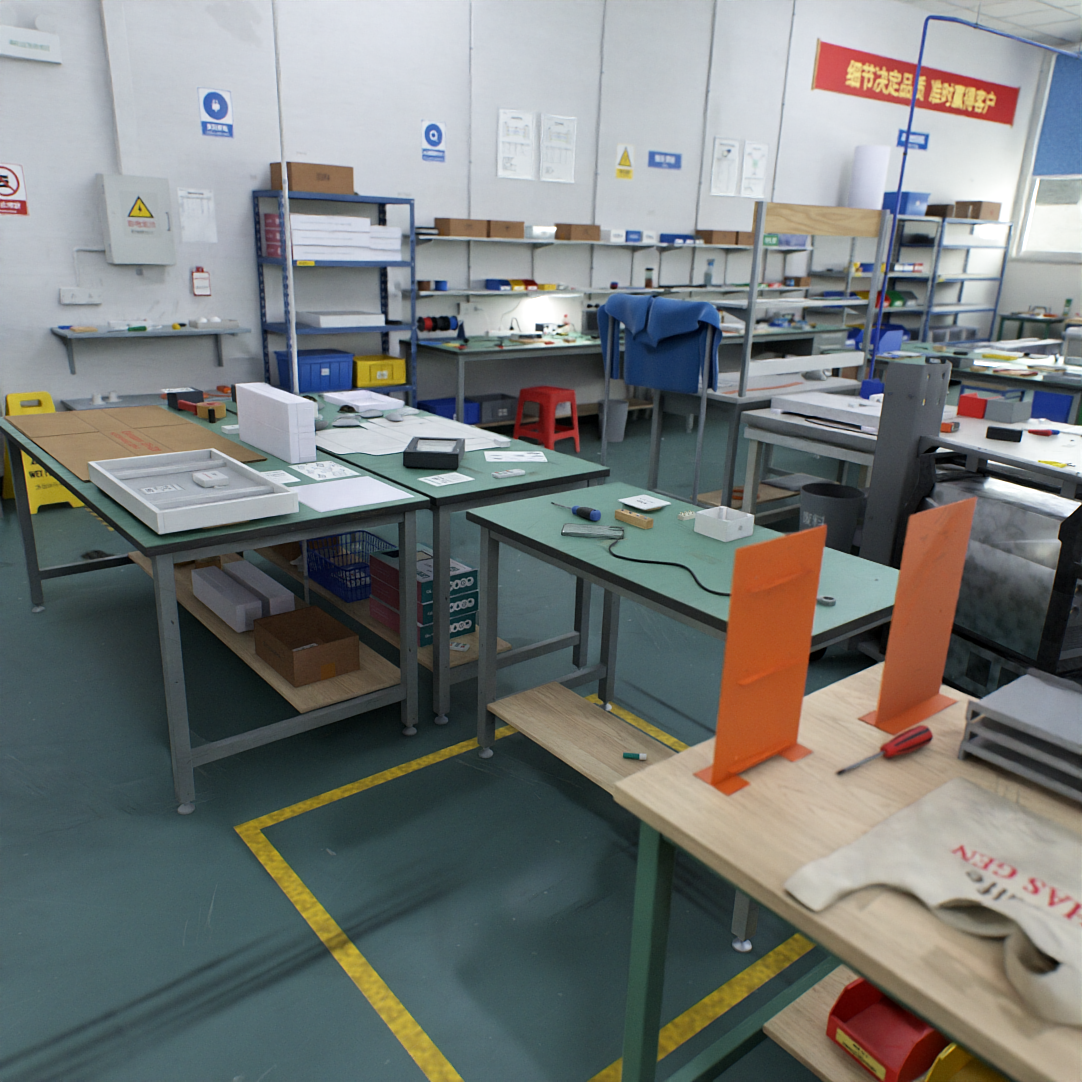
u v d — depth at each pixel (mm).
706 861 1210
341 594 3539
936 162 10121
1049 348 9225
